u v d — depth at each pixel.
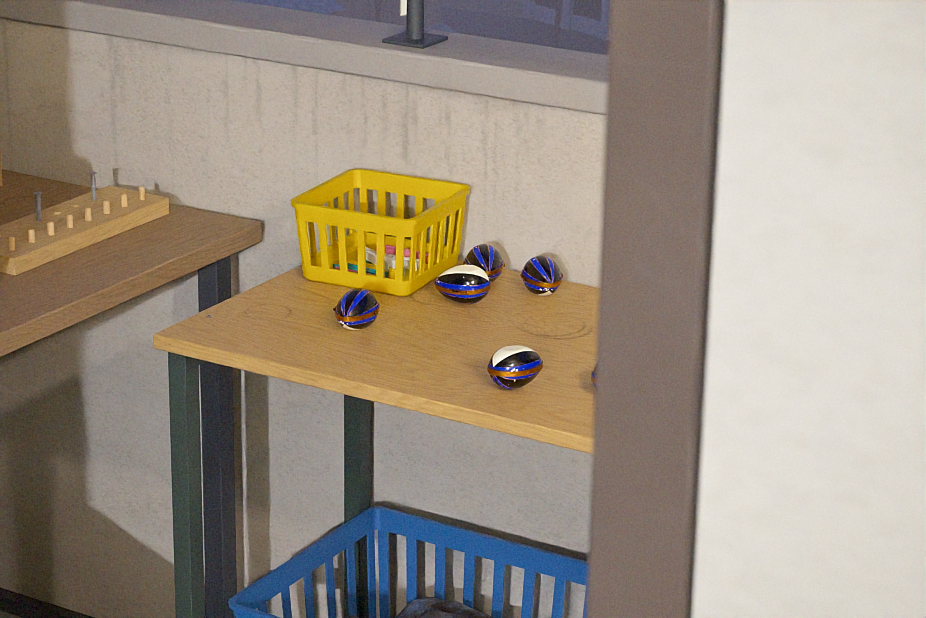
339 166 2.849
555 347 2.492
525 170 2.709
